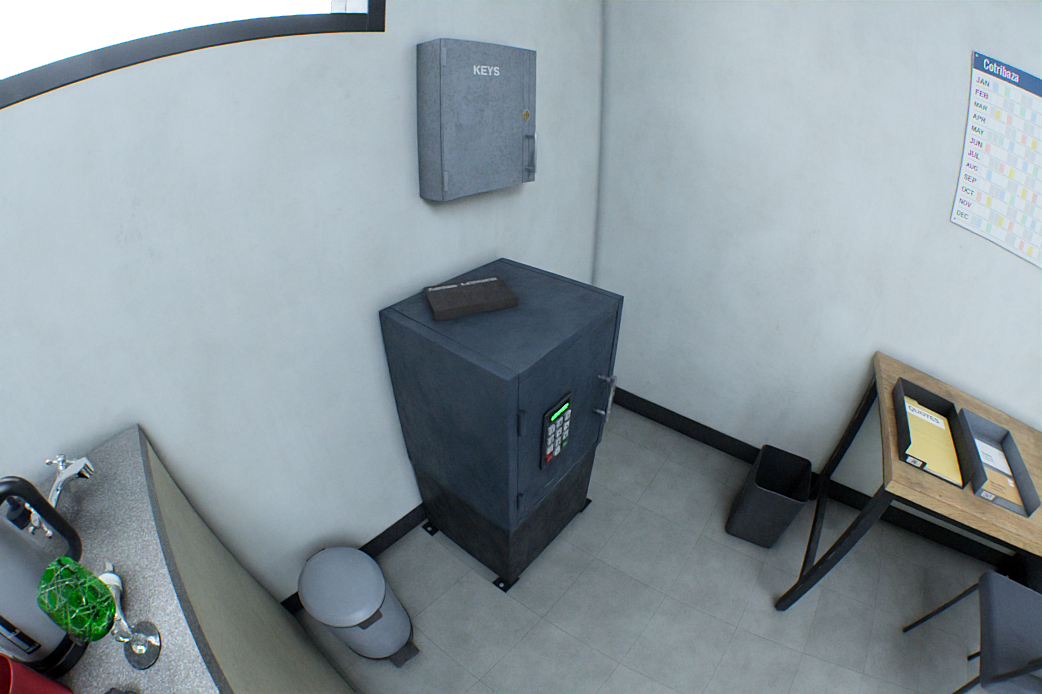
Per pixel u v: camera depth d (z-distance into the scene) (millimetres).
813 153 1006
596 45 1286
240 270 668
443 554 1302
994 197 548
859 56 722
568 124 1332
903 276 916
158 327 543
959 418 658
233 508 768
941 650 538
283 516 907
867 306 1056
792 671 753
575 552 1318
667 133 1341
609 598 1144
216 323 654
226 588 510
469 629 1048
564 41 1148
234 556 783
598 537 1371
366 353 1007
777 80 972
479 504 1045
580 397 1046
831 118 903
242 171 598
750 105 1083
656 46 1191
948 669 460
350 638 786
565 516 1360
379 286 974
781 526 1148
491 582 1211
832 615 883
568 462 1149
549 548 1337
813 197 1072
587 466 1333
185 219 534
